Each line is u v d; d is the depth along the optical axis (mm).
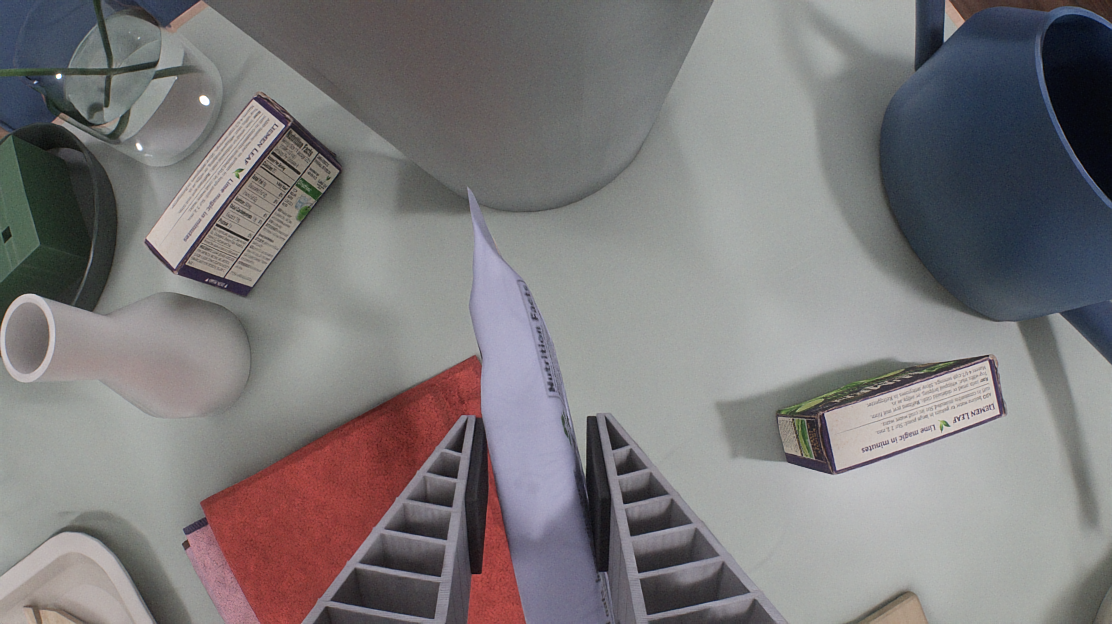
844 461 271
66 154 379
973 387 271
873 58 361
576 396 352
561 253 359
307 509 330
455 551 107
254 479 335
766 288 352
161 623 350
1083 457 332
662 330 353
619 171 347
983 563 330
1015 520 331
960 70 259
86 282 344
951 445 338
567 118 209
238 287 350
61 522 359
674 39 190
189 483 357
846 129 358
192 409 312
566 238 360
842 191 355
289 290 365
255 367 362
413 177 367
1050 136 222
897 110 327
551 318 356
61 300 369
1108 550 324
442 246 363
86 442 363
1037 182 236
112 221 365
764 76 363
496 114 190
